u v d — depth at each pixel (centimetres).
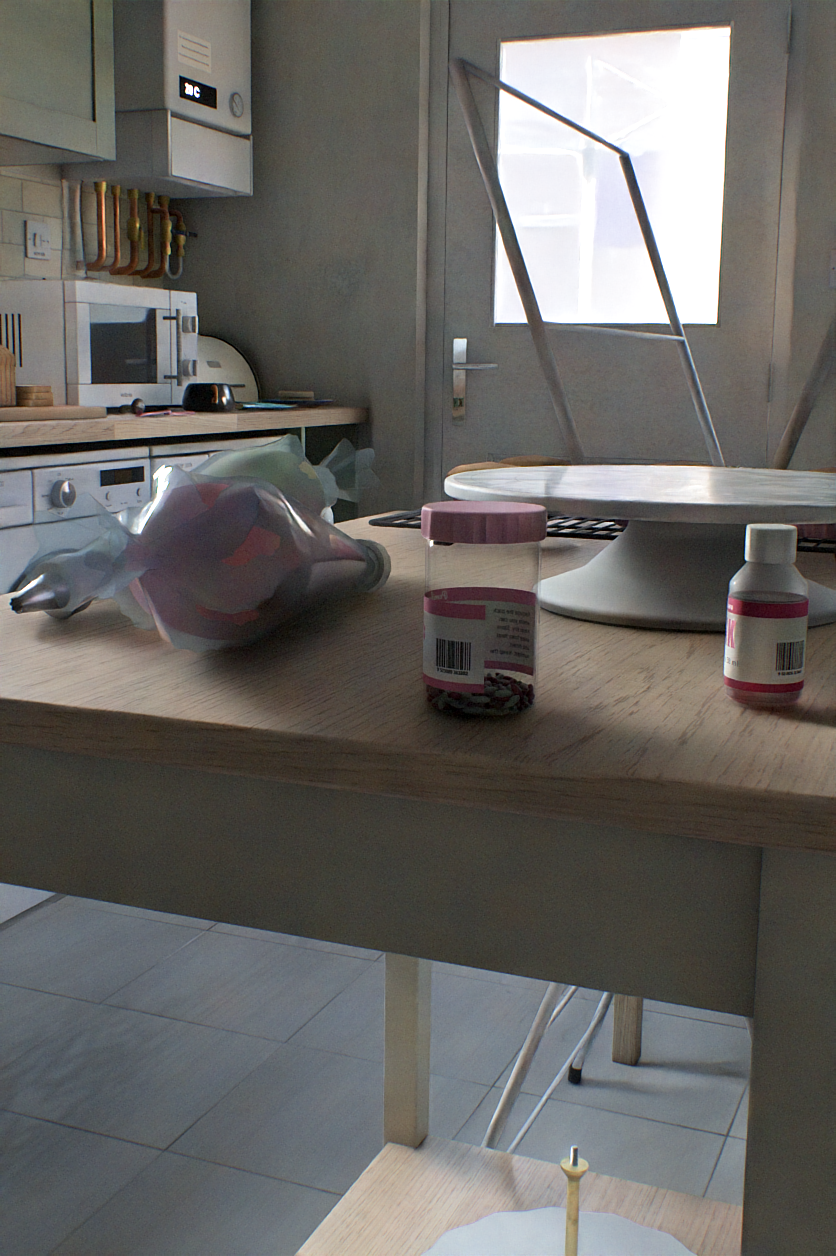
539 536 54.4
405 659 66.4
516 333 361.0
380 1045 216.5
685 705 58.0
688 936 50.5
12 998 230.6
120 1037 217.7
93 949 250.3
